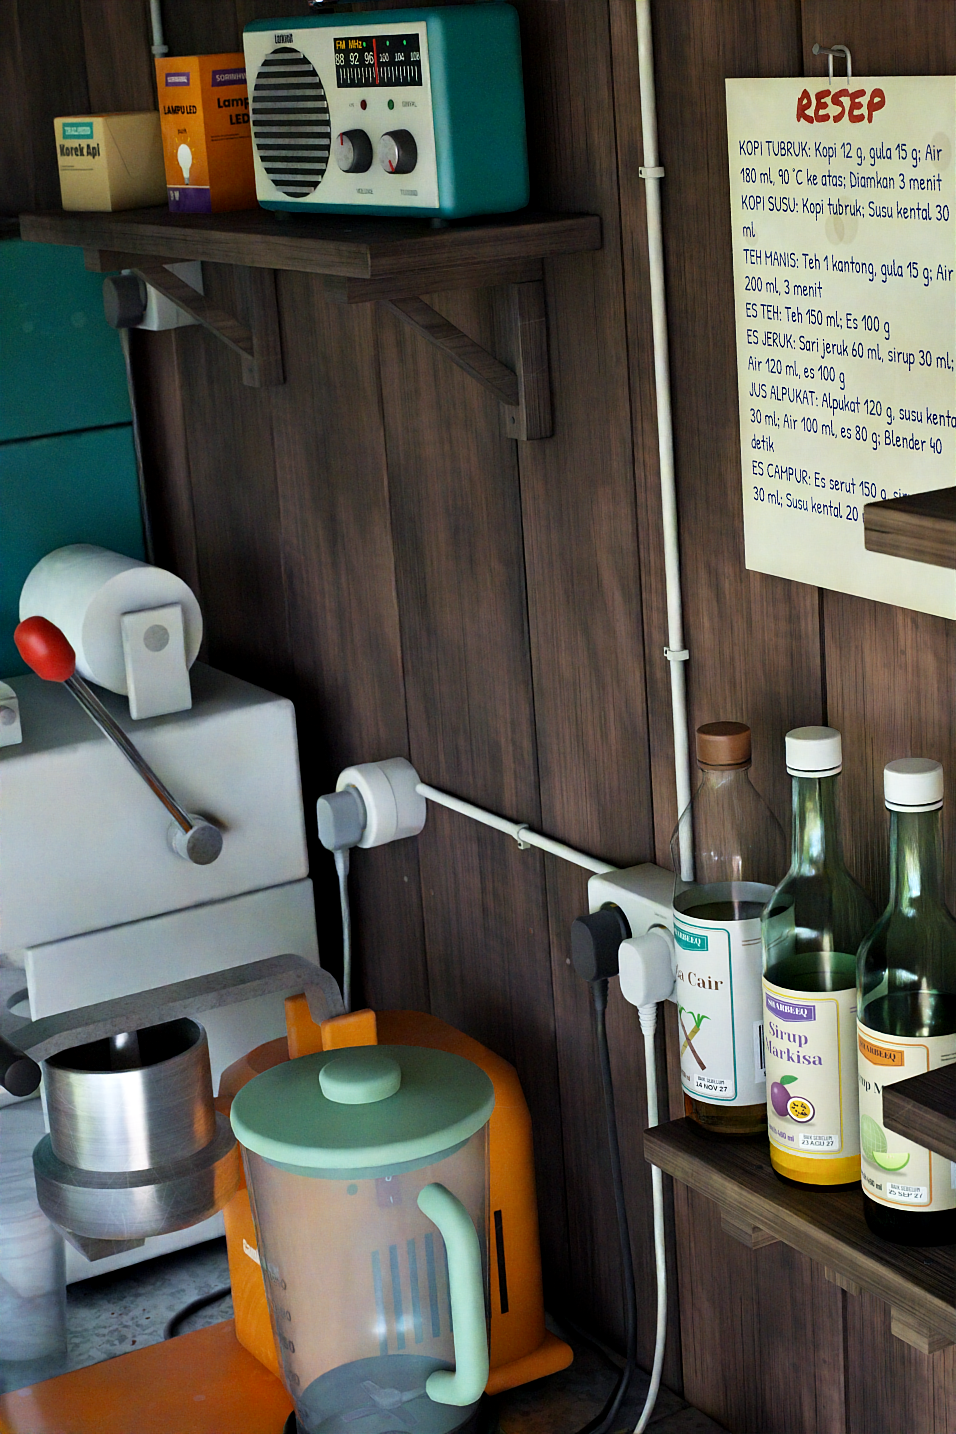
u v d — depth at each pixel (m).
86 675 2.068
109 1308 2.051
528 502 1.812
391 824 2.015
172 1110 1.728
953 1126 1.198
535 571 1.822
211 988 1.778
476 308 1.822
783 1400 1.751
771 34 1.481
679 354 1.621
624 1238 1.783
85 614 2.030
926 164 1.378
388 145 1.637
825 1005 1.485
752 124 1.500
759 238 1.515
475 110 1.627
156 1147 1.727
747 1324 1.772
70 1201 1.729
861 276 1.443
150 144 2.000
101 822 2.005
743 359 1.551
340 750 2.145
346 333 1.995
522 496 1.817
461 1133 1.437
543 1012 1.935
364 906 2.163
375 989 2.175
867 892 1.563
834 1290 1.673
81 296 2.248
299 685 2.188
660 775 1.733
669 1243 1.841
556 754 1.846
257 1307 1.877
